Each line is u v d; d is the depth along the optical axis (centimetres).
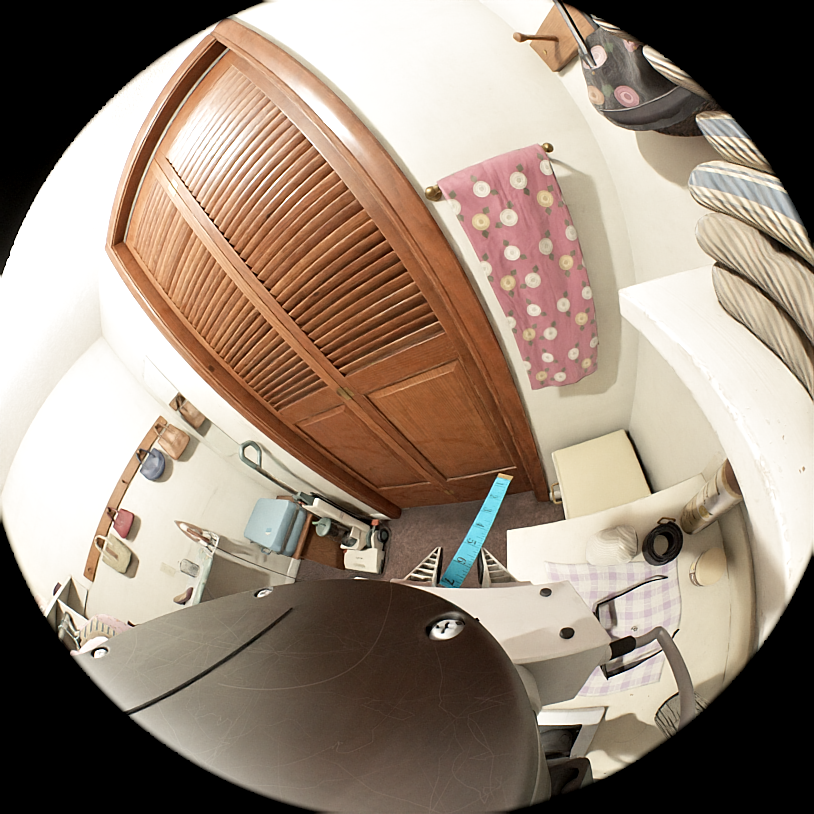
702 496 16.1
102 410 69.1
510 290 38.9
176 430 114.8
